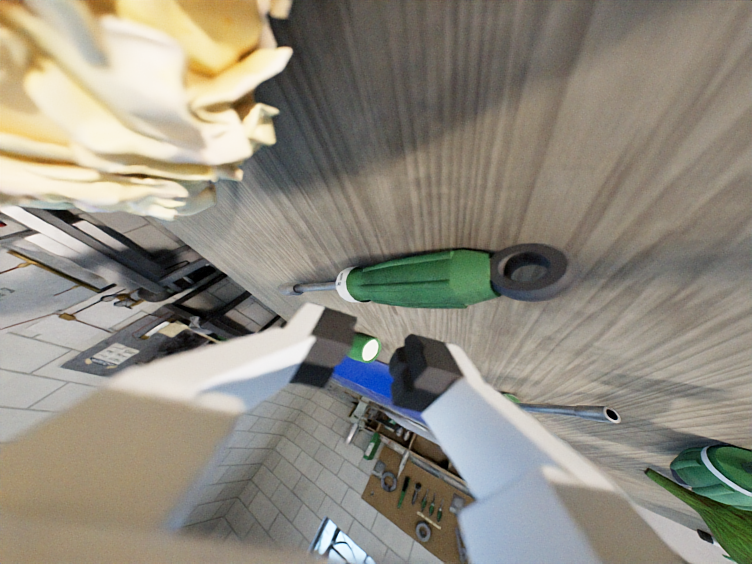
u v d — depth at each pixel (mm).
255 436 2624
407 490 2281
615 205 58
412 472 2389
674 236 58
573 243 71
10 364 1155
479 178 66
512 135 55
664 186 51
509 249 70
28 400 1224
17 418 1204
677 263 63
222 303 2009
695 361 90
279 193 112
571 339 111
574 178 57
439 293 79
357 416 2500
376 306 180
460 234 86
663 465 207
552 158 55
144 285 1047
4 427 1175
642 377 112
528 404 189
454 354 54
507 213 72
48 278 1186
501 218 74
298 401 3165
